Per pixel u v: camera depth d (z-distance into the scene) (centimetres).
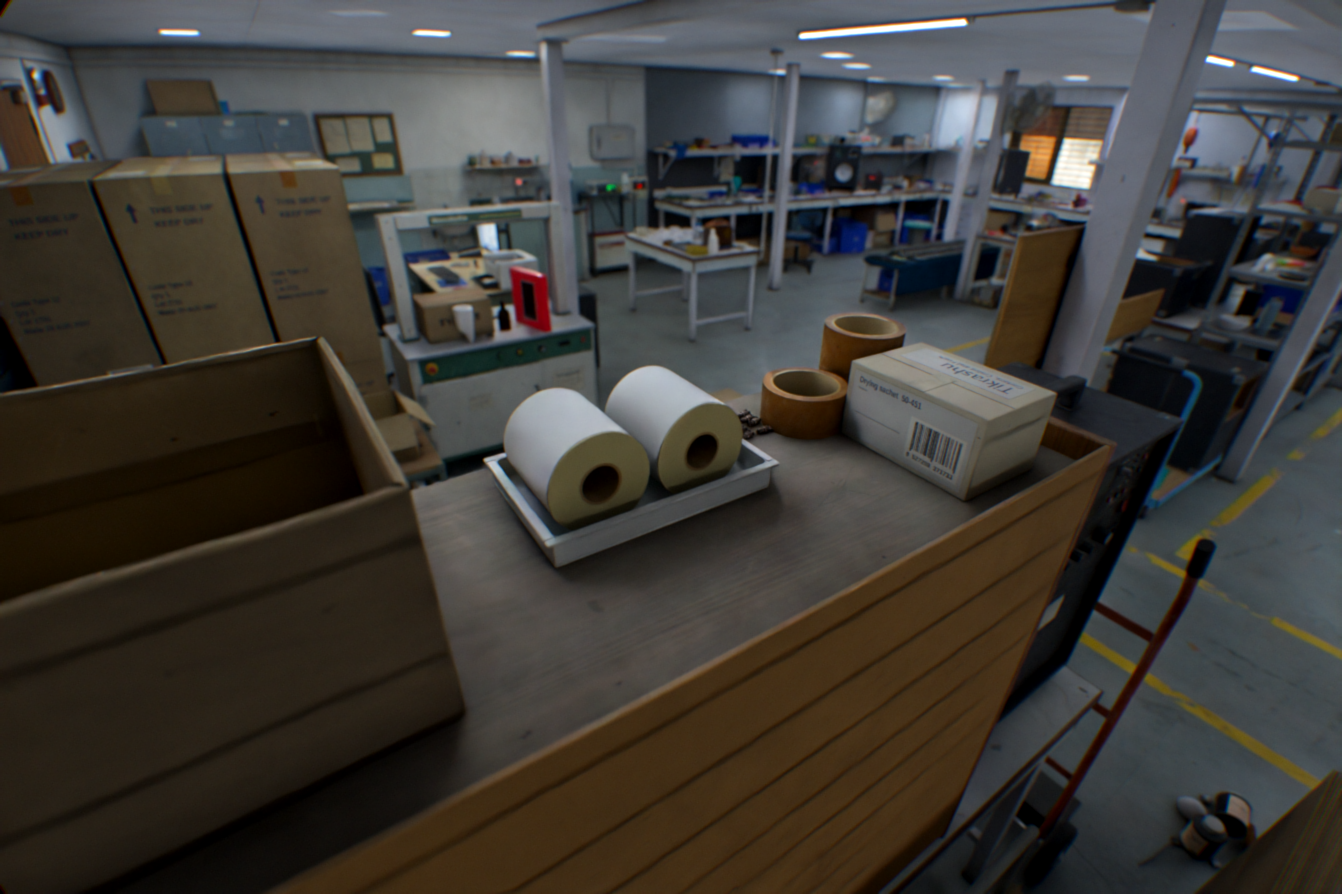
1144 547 307.9
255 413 45.7
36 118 338.7
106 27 345.8
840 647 46.7
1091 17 259.9
